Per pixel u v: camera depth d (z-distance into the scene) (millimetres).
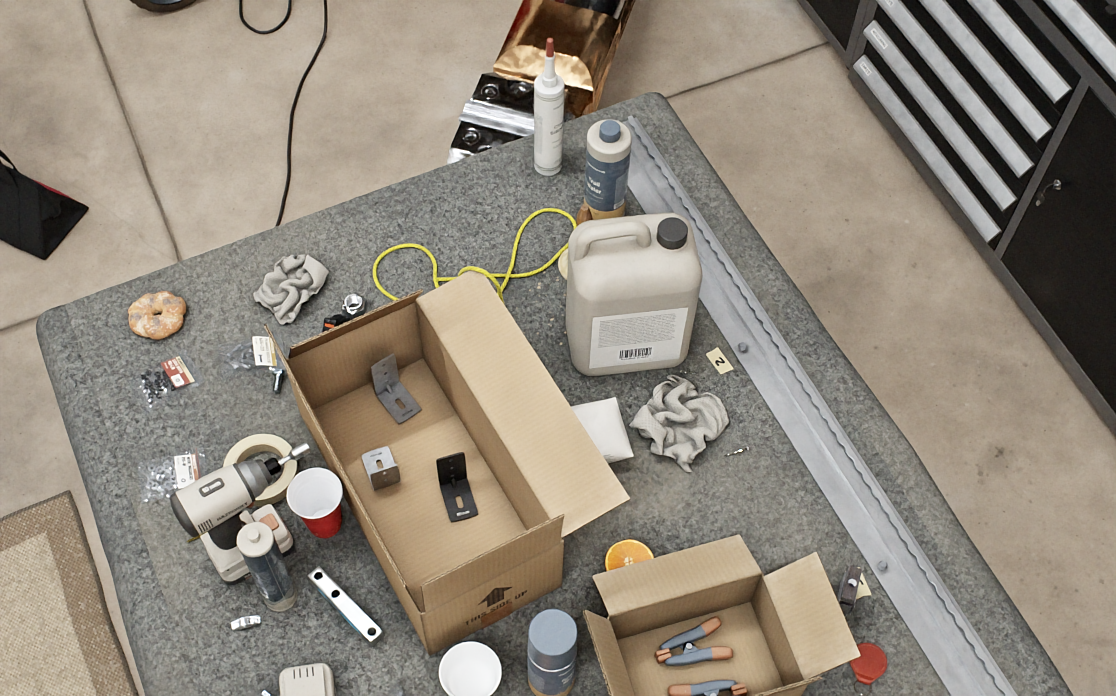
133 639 1941
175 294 2226
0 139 3424
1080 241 2846
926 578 1975
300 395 1808
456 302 2005
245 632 1925
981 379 3080
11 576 2799
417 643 1919
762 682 1890
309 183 3357
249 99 3500
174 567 1975
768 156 3416
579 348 2089
